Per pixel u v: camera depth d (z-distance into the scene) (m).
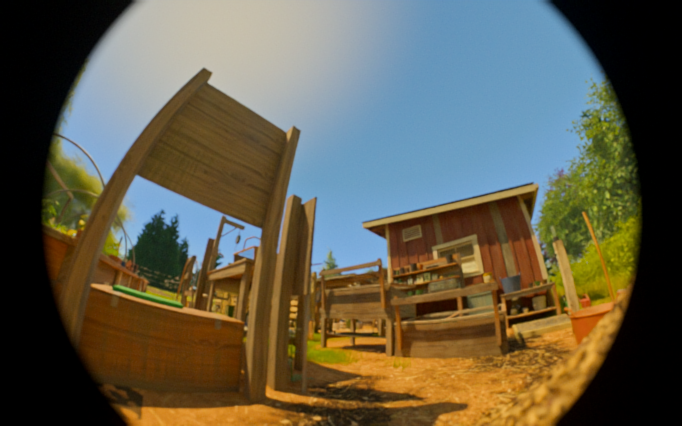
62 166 4.347
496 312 1.375
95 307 0.428
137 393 0.394
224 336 0.843
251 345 0.826
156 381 0.501
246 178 1.205
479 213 4.011
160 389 0.496
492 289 1.446
